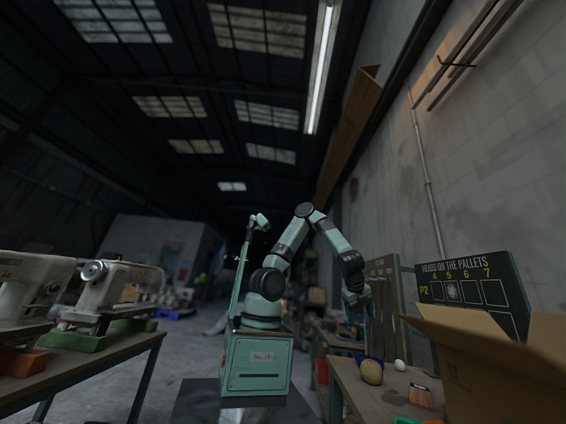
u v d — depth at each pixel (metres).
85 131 6.395
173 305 5.111
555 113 0.771
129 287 5.035
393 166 2.041
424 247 1.437
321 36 1.467
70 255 6.359
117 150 7.573
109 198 7.481
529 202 0.824
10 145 4.680
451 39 1.394
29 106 5.033
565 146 0.731
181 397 0.646
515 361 0.291
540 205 0.787
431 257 1.355
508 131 0.940
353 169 3.508
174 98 6.731
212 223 17.339
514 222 0.872
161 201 10.384
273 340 0.625
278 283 0.738
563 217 0.716
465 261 0.783
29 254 0.683
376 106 2.356
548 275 0.739
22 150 4.997
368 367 0.722
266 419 0.583
